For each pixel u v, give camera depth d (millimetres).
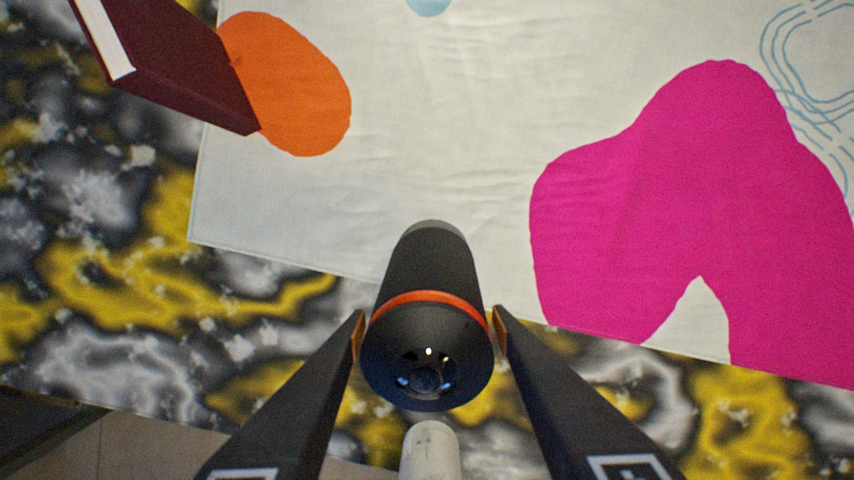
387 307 160
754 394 534
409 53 488
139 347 547
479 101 495
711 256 512
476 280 206
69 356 551
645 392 537
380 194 512
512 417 546
